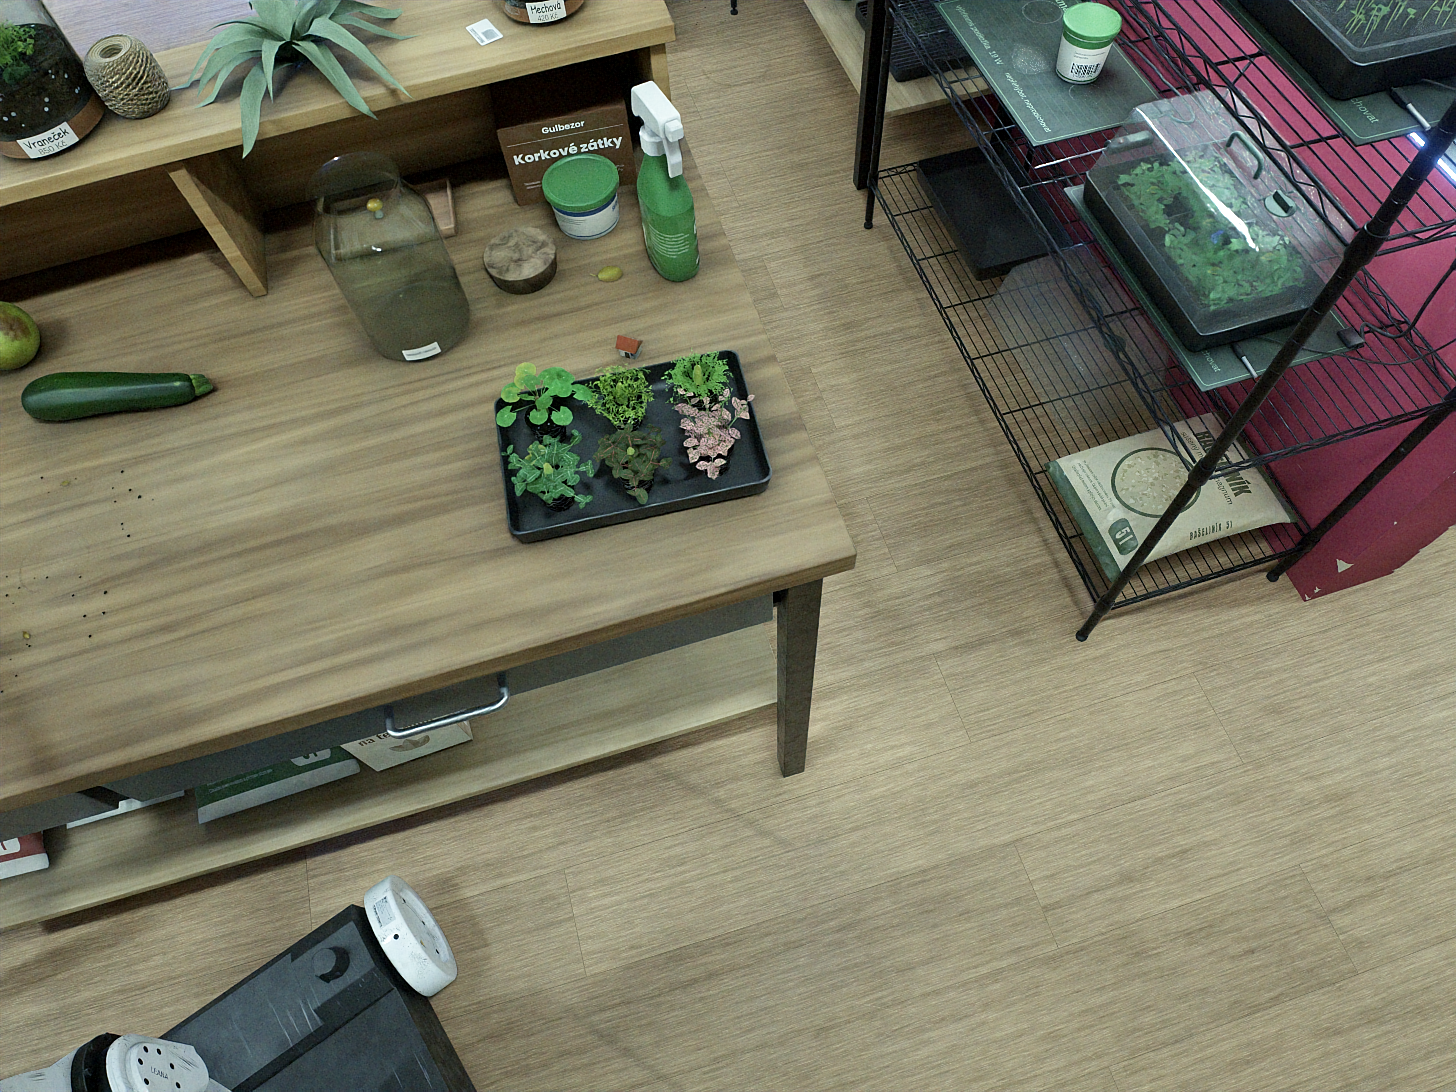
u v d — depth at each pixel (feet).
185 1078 3.294
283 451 3.239
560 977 5.104
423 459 3.190
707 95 8.561
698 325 3.405
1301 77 3.289
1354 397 5.045
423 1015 4.726
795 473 3.082
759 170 8.045
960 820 5.388
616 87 3.516
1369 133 3.136
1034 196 6.858
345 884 5.398
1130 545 5.387
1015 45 5.596
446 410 3.284
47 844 4.861
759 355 3.324
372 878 5.407
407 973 4.627
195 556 3.056
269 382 3.390
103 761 2.736
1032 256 6.500
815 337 7.133
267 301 3.584
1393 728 5.491
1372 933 4.973
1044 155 7.306
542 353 3.382
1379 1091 4.621
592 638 2.910
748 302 3.444
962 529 6.285
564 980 5.096
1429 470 4.689
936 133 8.154
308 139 3.617
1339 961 4.918
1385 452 4.938
